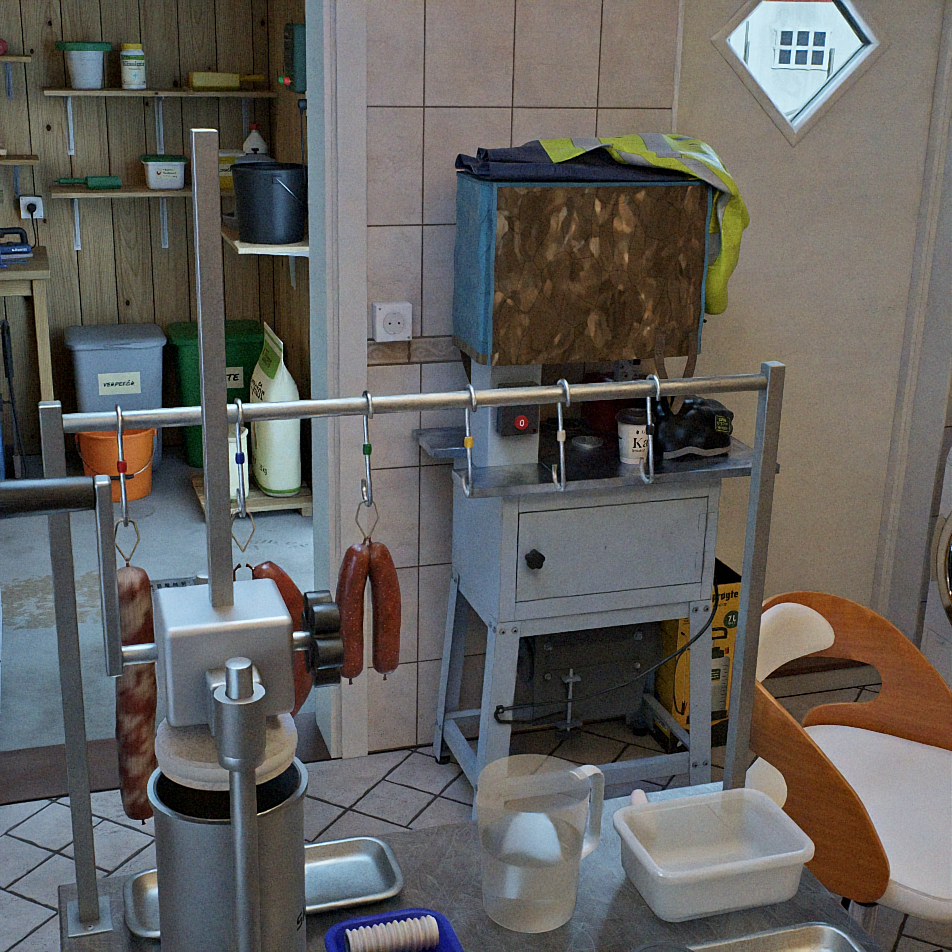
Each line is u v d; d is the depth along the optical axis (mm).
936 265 3678
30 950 2713
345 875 1488
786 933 1377
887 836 2178
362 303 3099
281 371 5012
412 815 3210
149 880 1454
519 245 2778
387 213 3064
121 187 5462
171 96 5254
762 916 1440
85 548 4773
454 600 3271
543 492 2870
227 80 5374
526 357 2856
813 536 3905
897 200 3652
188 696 944
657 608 3100
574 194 2781
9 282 5013
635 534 3016
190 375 5501
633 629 3195
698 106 3396
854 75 3491
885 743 2465
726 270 2957
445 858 1526
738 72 3393
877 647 2513
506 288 2801
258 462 5207
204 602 971
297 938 1039
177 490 5384
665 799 1655
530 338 2848
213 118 5575
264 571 1341
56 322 5632
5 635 4088
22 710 3649
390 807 3240
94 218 5552
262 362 5214
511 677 3027
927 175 3634
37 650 3996
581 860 1529
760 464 1482
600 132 3160
